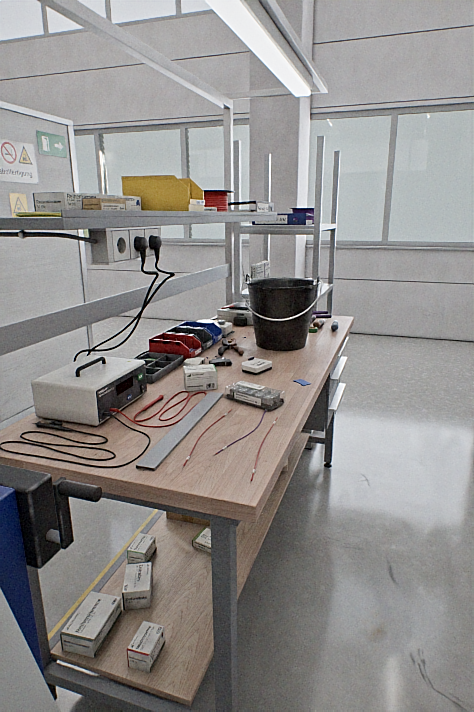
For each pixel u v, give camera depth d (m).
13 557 0.743
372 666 1.524
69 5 1.246
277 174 5.044
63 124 3.511
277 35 1.466
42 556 0.770
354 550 2.050
